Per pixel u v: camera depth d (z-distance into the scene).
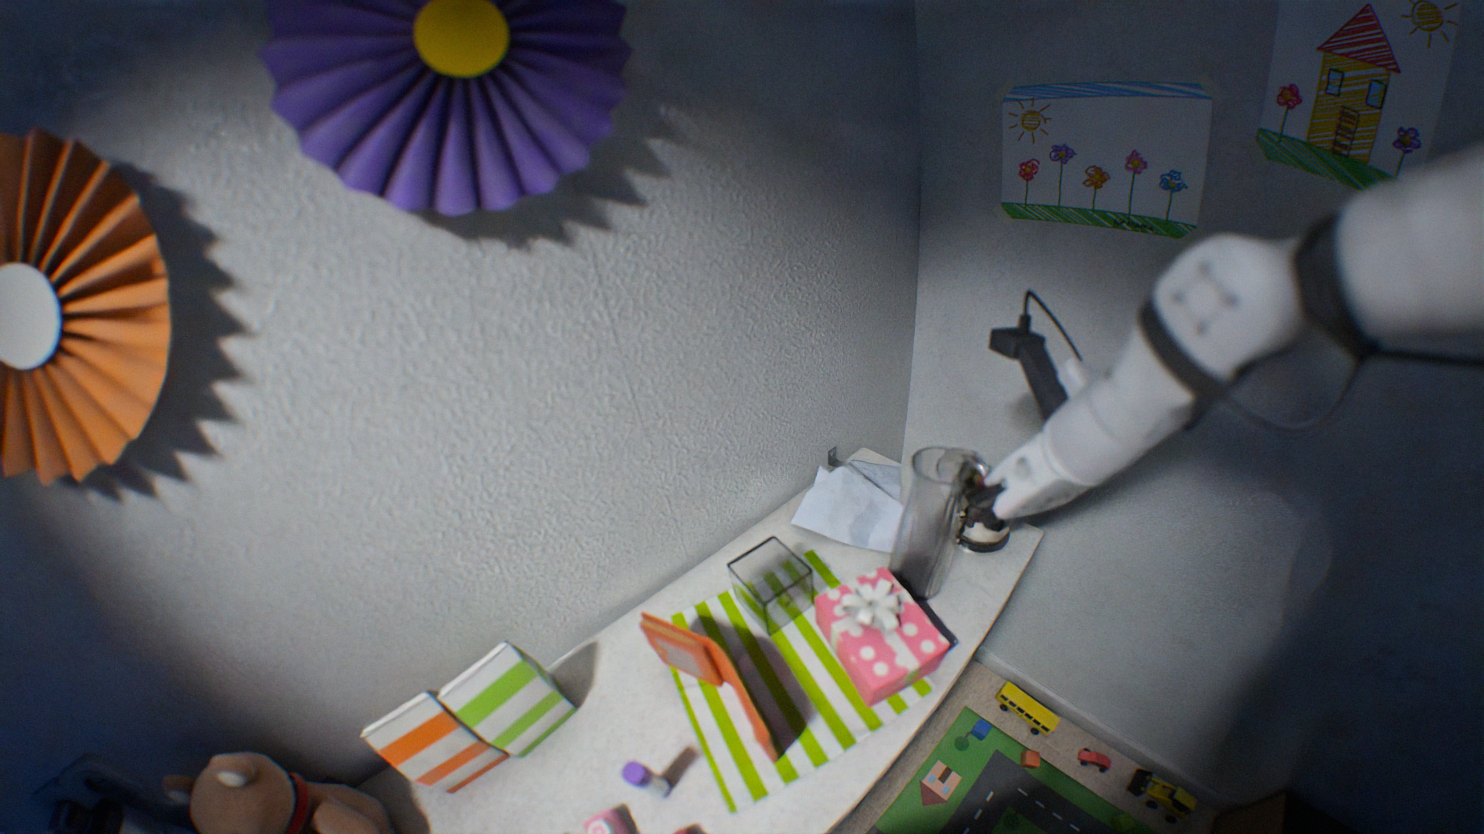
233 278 0.143
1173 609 0.556
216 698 0.182
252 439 0.186
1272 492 0.362
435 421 0.293
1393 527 0.207
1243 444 0.383
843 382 0.678
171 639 0.148
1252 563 0.411
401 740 0.271
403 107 0.163
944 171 0.561
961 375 0.746
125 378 0.092
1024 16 0.328
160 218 0.089
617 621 0.514
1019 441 0.710
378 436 0.262
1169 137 0.296
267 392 0.187
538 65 0.208
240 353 0.164
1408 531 0.187
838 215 0.512
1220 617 0.478
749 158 0.387
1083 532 0.671
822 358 0.615
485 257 0.271
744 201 0.409
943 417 0.829
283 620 0.231
